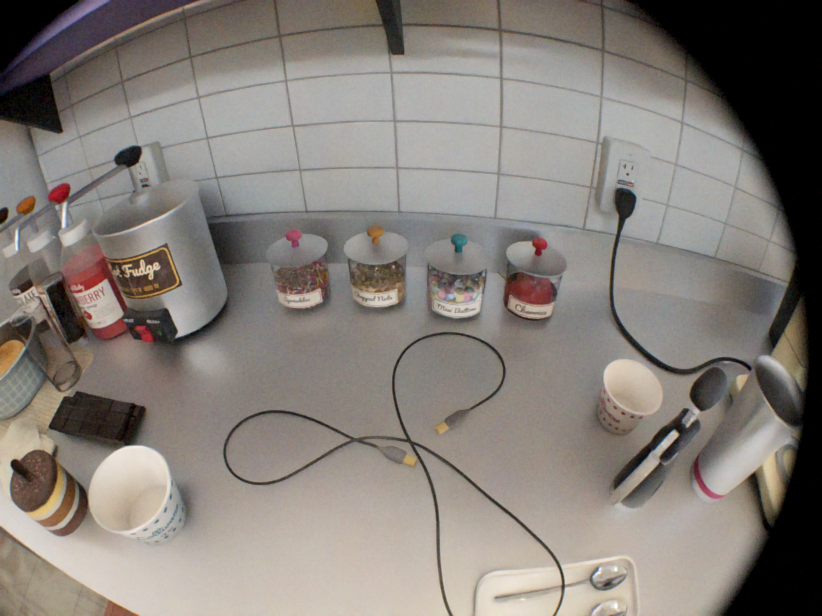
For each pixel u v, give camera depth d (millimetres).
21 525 366
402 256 543
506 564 330
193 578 340
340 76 491
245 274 705
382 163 586
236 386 520
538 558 328
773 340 453
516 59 417
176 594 326
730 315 530
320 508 394
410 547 356
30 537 356
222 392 514
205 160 623
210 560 355
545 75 422
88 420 464
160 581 336
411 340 552
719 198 442
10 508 383
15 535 354
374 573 341
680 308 554
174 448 456
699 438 379
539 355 512
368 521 380
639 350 498
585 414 437
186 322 568
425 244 638
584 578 299
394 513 384
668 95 364
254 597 327
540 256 511
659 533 312
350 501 397
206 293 572
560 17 345
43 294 564
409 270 668
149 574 340
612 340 518
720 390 216
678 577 268
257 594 330
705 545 280
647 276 569
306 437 457
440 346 540
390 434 451
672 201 488
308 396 499
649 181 482
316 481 417
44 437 457
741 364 432
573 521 348
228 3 407
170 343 593
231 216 702
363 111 528
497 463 410
